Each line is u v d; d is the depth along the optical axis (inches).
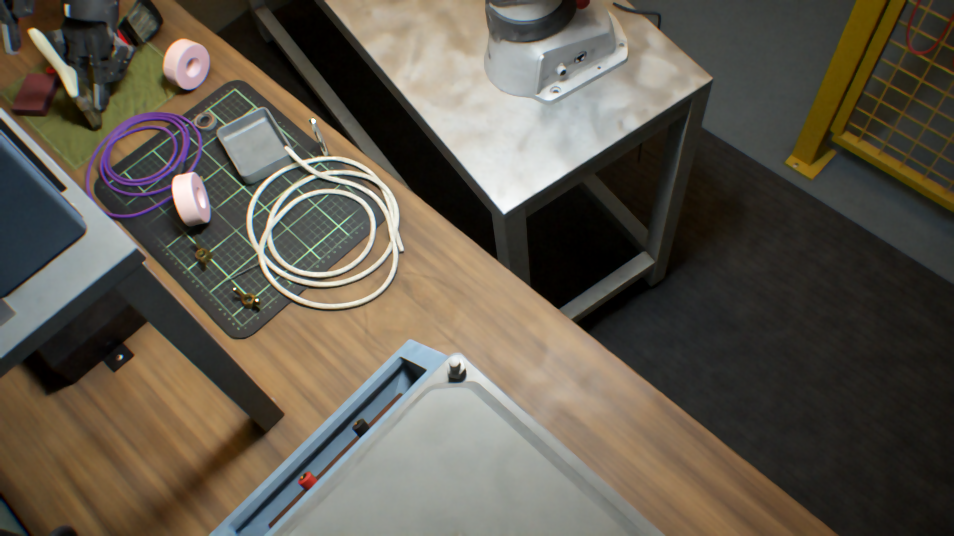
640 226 69.12
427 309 41.86
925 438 64.47
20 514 38.67
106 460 39.55
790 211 74.80
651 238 65.65
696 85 49.02
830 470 63.91
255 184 46.29
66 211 25.06
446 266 42.95
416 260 43.27
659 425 38.09
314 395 40.18
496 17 45.72
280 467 31.51
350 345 41.27
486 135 48.61
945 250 71.94
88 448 39.91
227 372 33.85
